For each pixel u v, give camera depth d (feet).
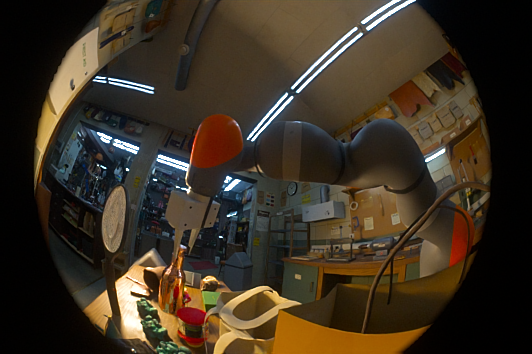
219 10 2.418
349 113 6.145
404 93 3.350
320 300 0.317
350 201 5.464
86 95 3.325
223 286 2.326
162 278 0.836
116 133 5.585
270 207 9.809
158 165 13.410
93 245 2.258
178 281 0.877
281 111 6.737
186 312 0.673
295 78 5.004
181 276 0.935
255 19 2.859
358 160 0.809
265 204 9.693
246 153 1.365
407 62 2.458
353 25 2.277
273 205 9.994
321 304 0.309
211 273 9.363
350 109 5.908
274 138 0.867
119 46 1.143
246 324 0.486
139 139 6.524
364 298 0.306
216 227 17.091
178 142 7.744
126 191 0.830
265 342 0.292
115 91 4.435
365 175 0.801
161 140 7.375
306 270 4.221
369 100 5.107
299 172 0.877
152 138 7.059
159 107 6.358
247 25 3.077
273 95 5.914
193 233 1.167
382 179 0.696
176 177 10.770
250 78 5.176
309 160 0.826
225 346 0.288
